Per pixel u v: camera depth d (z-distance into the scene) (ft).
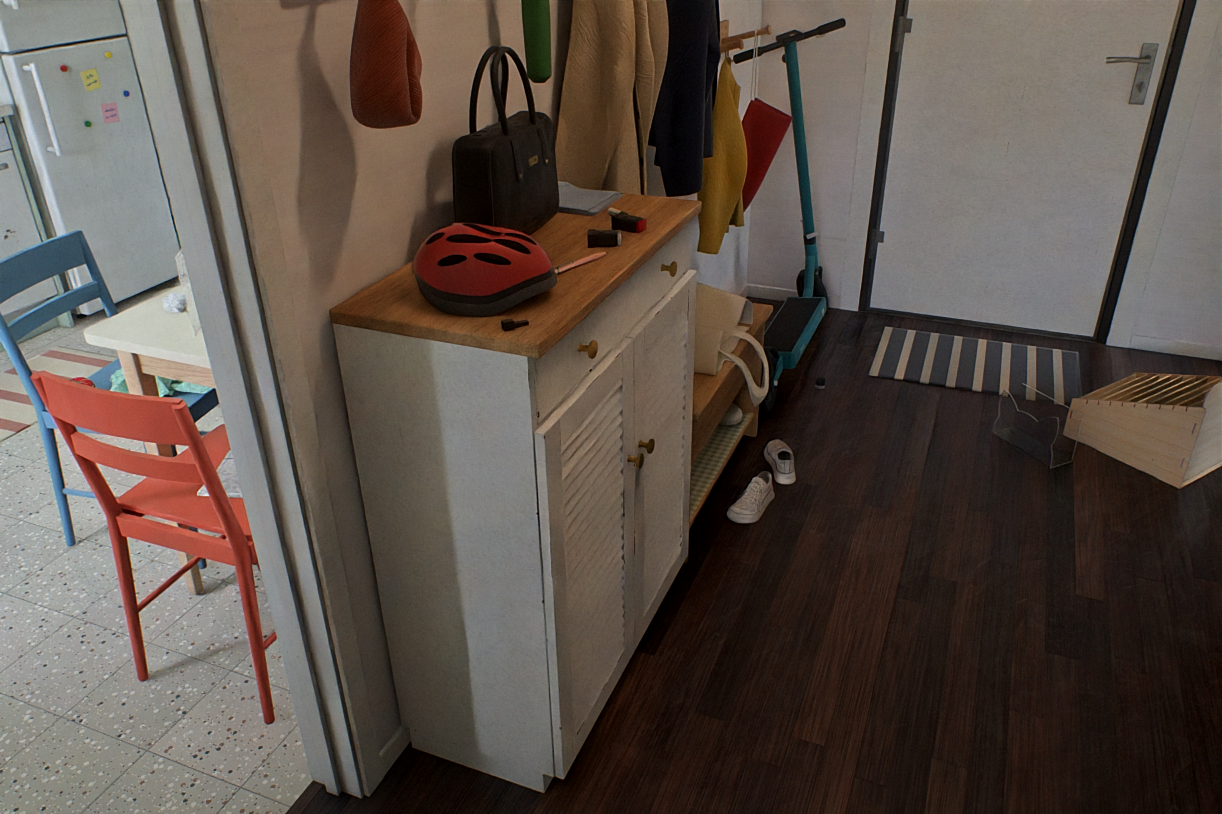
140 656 6.990
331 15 4.583
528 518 5.036
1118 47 10.557
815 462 9.661
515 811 6.039
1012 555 8.276
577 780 6.243
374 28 4.352
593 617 5.981
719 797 6.111
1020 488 9.193
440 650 5.841
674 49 7.941
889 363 11.603
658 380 6.404
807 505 8.989
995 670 7.065
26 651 7.388
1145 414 9.236
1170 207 11.066
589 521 5.592
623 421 5.825
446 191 5.810
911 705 6.775
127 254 13.395
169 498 6.599
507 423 4.790
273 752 6.482
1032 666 7.097
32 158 12.059
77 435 6.063
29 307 12.645
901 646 7.302
